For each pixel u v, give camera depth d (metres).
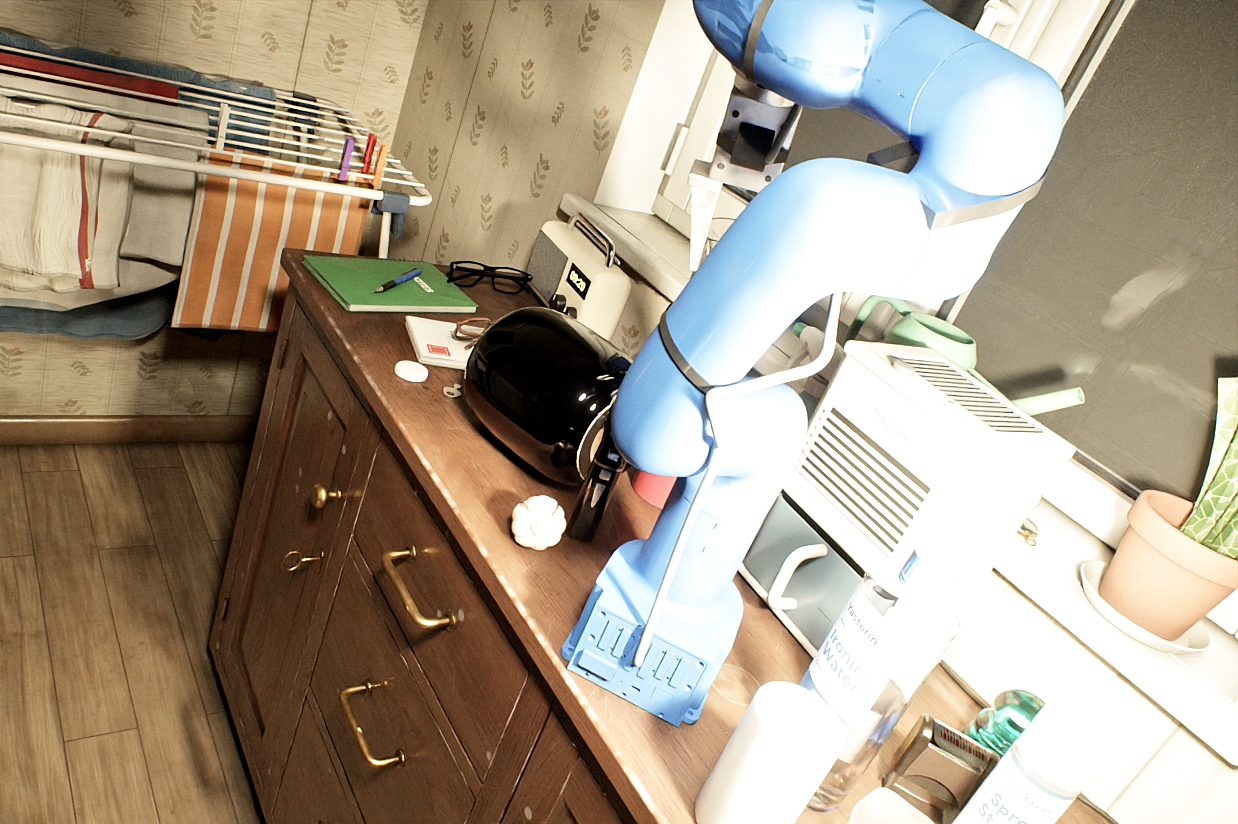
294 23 1.892
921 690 0.934
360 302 1.241
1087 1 1.025
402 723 1.052
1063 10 1.046
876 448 0.852
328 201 1.649
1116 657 0.838
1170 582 0.814
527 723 0.849
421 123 2.026
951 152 0.569
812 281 0.547
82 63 1.591
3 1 1.624
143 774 1.490
